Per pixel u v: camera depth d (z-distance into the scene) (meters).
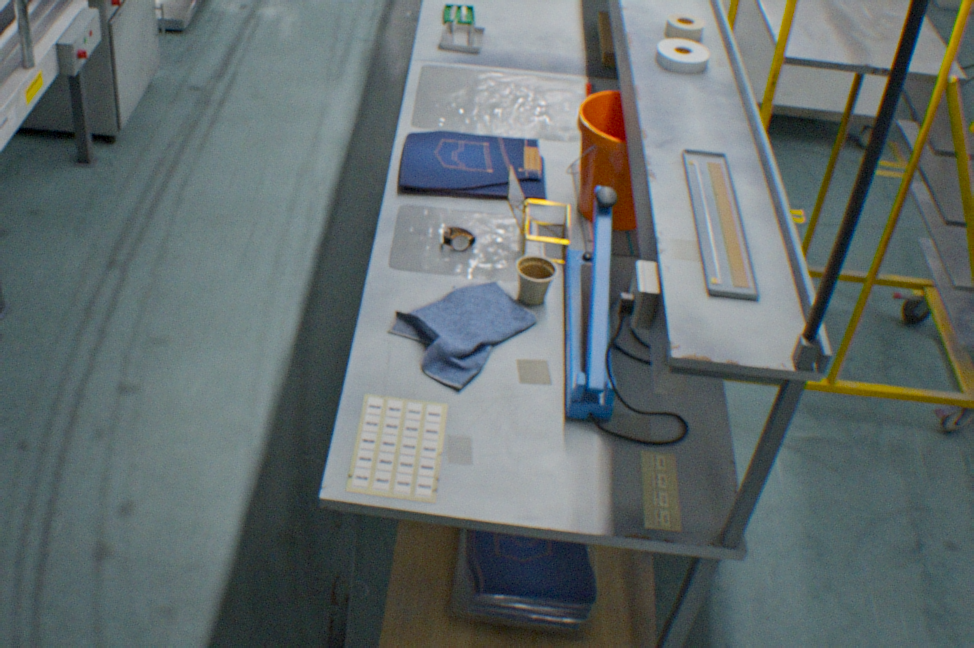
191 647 2.727
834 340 3.524
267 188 4.363
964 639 2.564
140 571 2.924
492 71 3.413
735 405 3.313
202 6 5.733
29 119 4.657
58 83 4.517
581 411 2.196
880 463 3.077
